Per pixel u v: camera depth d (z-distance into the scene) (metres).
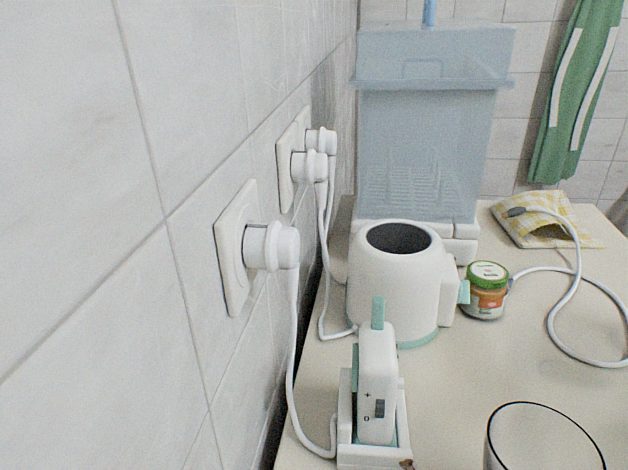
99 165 0.165
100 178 0.166
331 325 0.580
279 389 0.512
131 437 0.198
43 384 0.144
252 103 0.350
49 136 0.140
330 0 0.769
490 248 0.741
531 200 0.781
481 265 0.581
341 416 0.396
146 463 0.213
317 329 0.574
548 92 1.418
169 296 0.226
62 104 0.145
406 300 0.502
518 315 0.588
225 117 0.292
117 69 0.174
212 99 0.269
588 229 0.789
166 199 0.218
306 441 0.423
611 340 0.543
